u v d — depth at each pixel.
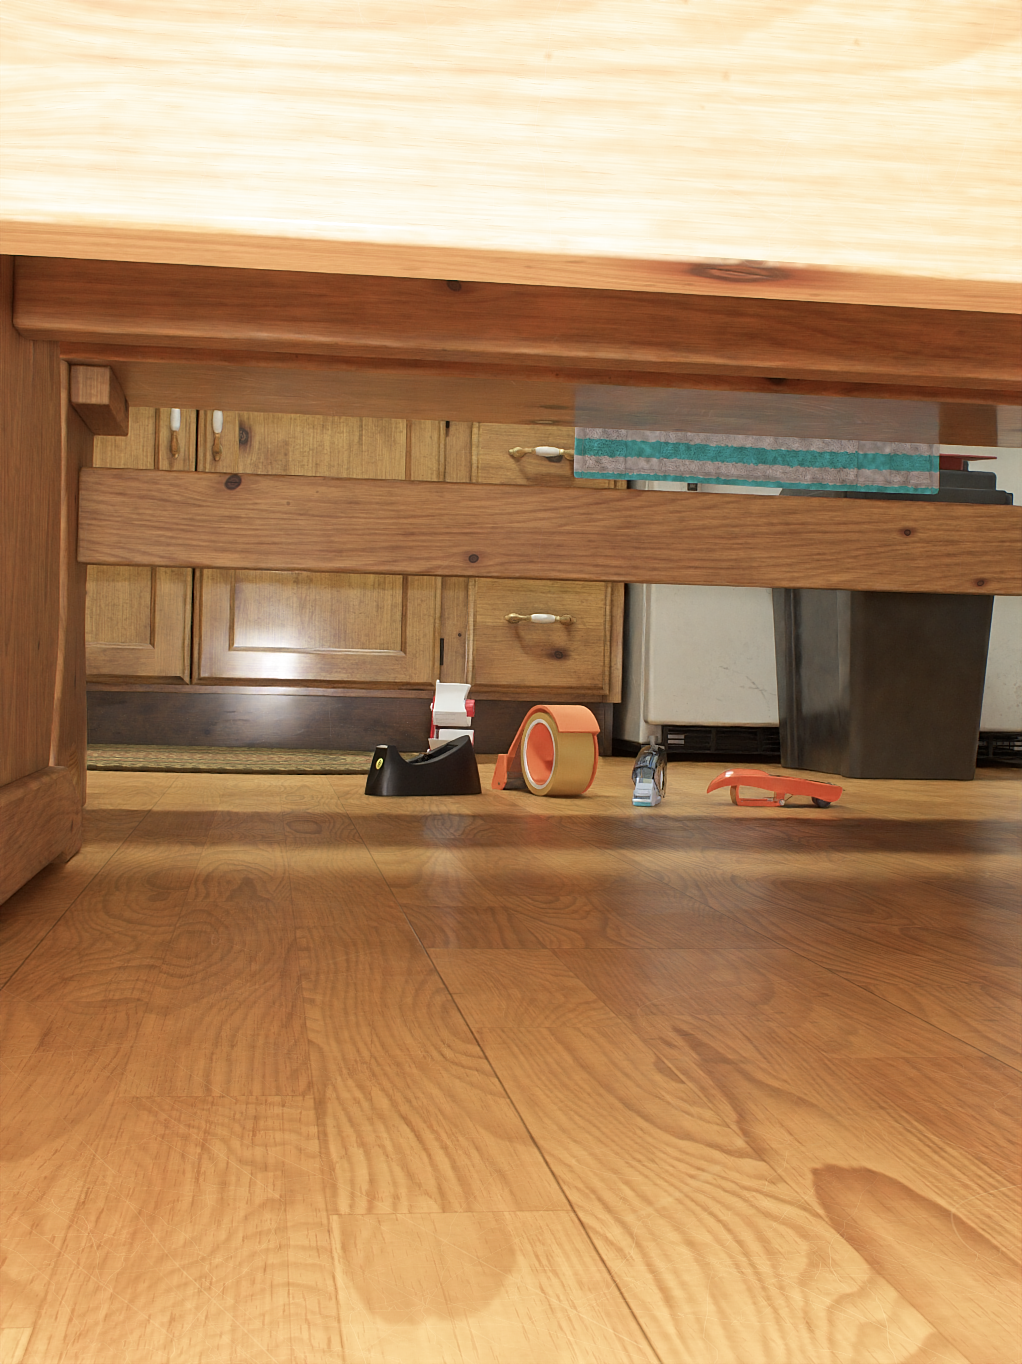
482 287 1.018
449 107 0.384
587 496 1.658
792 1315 0.381
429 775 1.999
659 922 0.999
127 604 2.963
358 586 3.021
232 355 1.490
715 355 1.039
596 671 3.075
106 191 0.373
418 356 1.040
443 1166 0.491
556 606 3.064
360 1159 0.495
